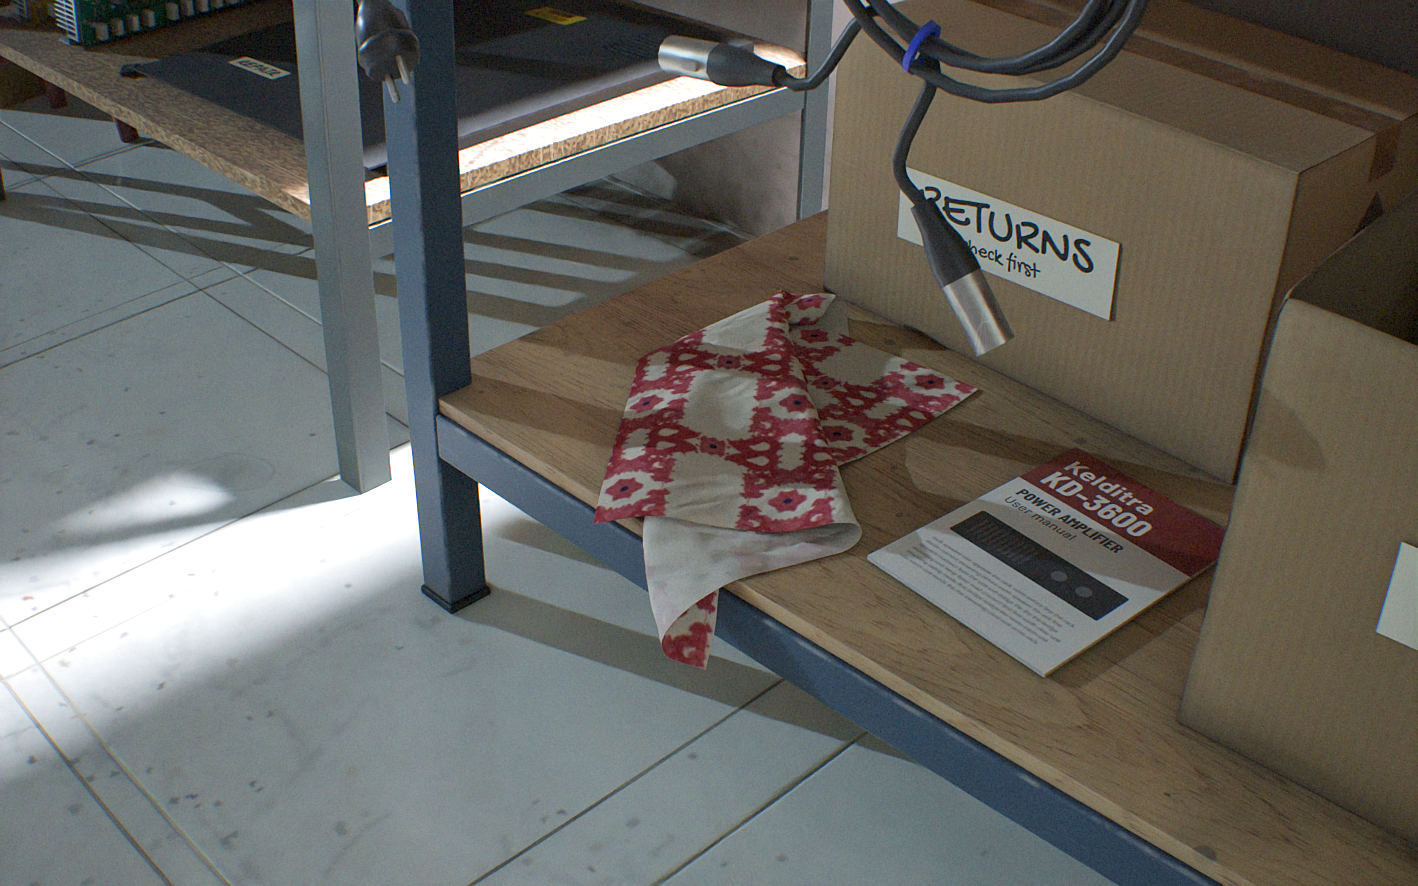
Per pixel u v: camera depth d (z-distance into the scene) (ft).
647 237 6.372
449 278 3.750
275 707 3.879
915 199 2.193
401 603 4.270
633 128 4.984
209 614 4.195
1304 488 2.496
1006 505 3.494
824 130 5.683
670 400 3.806
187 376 5.333
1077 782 2.753
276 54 5.395
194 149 4.769
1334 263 2.543
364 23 2.943
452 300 3.786
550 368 4.024
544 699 3.947
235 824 3.515
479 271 6.075
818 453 3.608
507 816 3.585
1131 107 3.472
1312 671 2.615
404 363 3.910
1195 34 4.050
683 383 3.879
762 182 6.259
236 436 4.998
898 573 3.269
